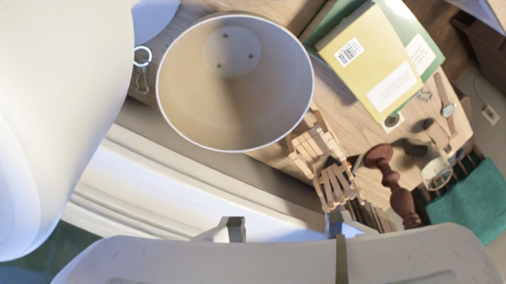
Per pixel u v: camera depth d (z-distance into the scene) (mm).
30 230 80
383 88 390
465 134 560
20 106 59
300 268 102
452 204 985
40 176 73
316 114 467
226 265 109
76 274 92
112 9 119
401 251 99
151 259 115
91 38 99
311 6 359
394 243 106
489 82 1065
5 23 51
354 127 515
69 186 96
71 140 89
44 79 69
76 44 88
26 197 72
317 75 436
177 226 410
